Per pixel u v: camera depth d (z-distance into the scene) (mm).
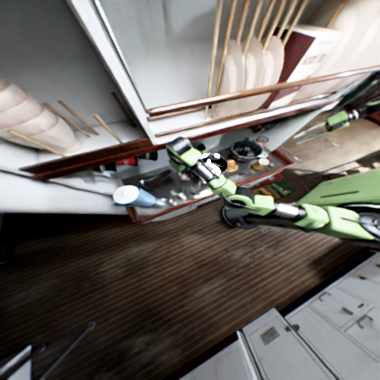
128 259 1253
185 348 958
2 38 190
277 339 854
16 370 805
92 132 364
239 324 1028
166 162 754
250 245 1335
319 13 284
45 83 252
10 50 203
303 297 1114
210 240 1355
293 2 213
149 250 1297
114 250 1293
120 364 914
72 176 384
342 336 754
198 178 690
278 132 760
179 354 942
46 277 1170
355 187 327
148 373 895
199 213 1509
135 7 209
